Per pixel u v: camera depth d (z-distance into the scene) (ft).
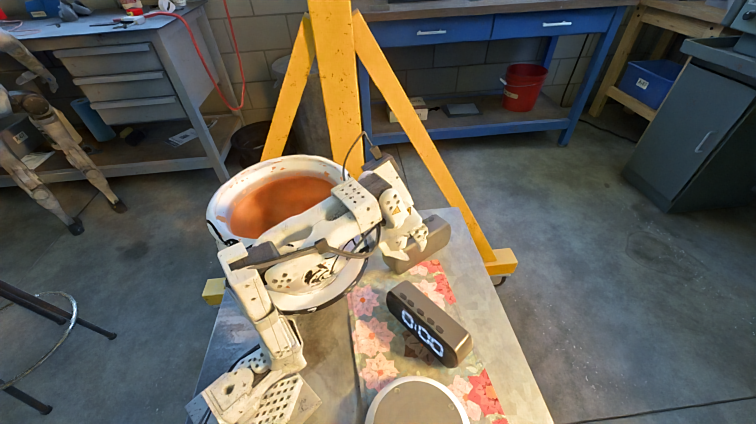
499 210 5.659
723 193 5.206
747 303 4.128
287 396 1.347
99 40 4.561
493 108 7.242
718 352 3.687
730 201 5.372
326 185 1.920
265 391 1.414
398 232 1.244
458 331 1.409
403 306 1.518
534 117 6.837
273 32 6.654
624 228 5.211
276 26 6.583
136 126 7.339
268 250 0.974
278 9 6.375
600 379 3.532
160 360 3.900
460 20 5.153
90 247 5.397
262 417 1.288
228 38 6.648
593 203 5.693
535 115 6.905
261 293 0.937
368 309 1.735
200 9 6.006
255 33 6.633
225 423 1.153
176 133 6.984
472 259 1.980
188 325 4.238
